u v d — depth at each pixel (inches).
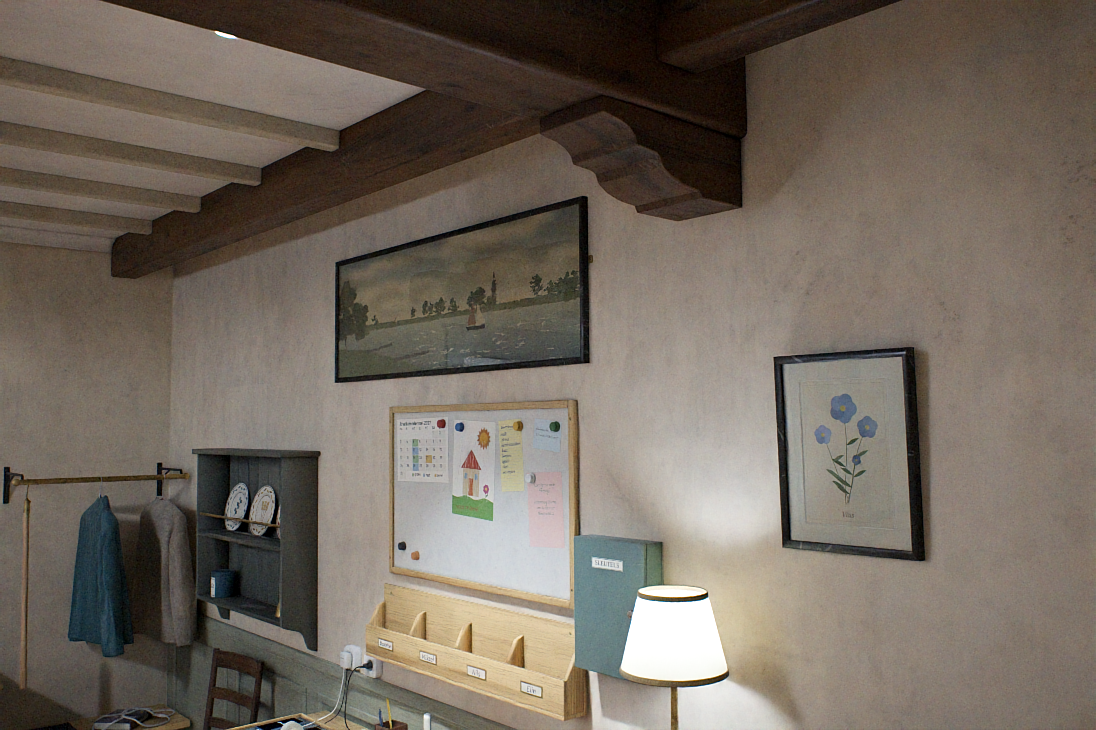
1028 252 68.01
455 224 120.73
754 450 85.20
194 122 107.99
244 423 165.29
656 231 95.08
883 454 75.05
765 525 83.99
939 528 72.14
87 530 171.75
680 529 91.22
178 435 188.17
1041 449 66.80
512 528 109.26
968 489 70.60
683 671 77.93
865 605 76.46
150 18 85.49
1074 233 65.70
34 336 175.57
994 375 69.50
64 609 176.25
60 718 174.57
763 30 73.00
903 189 75.46
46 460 175.73
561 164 106.12
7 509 170.83
